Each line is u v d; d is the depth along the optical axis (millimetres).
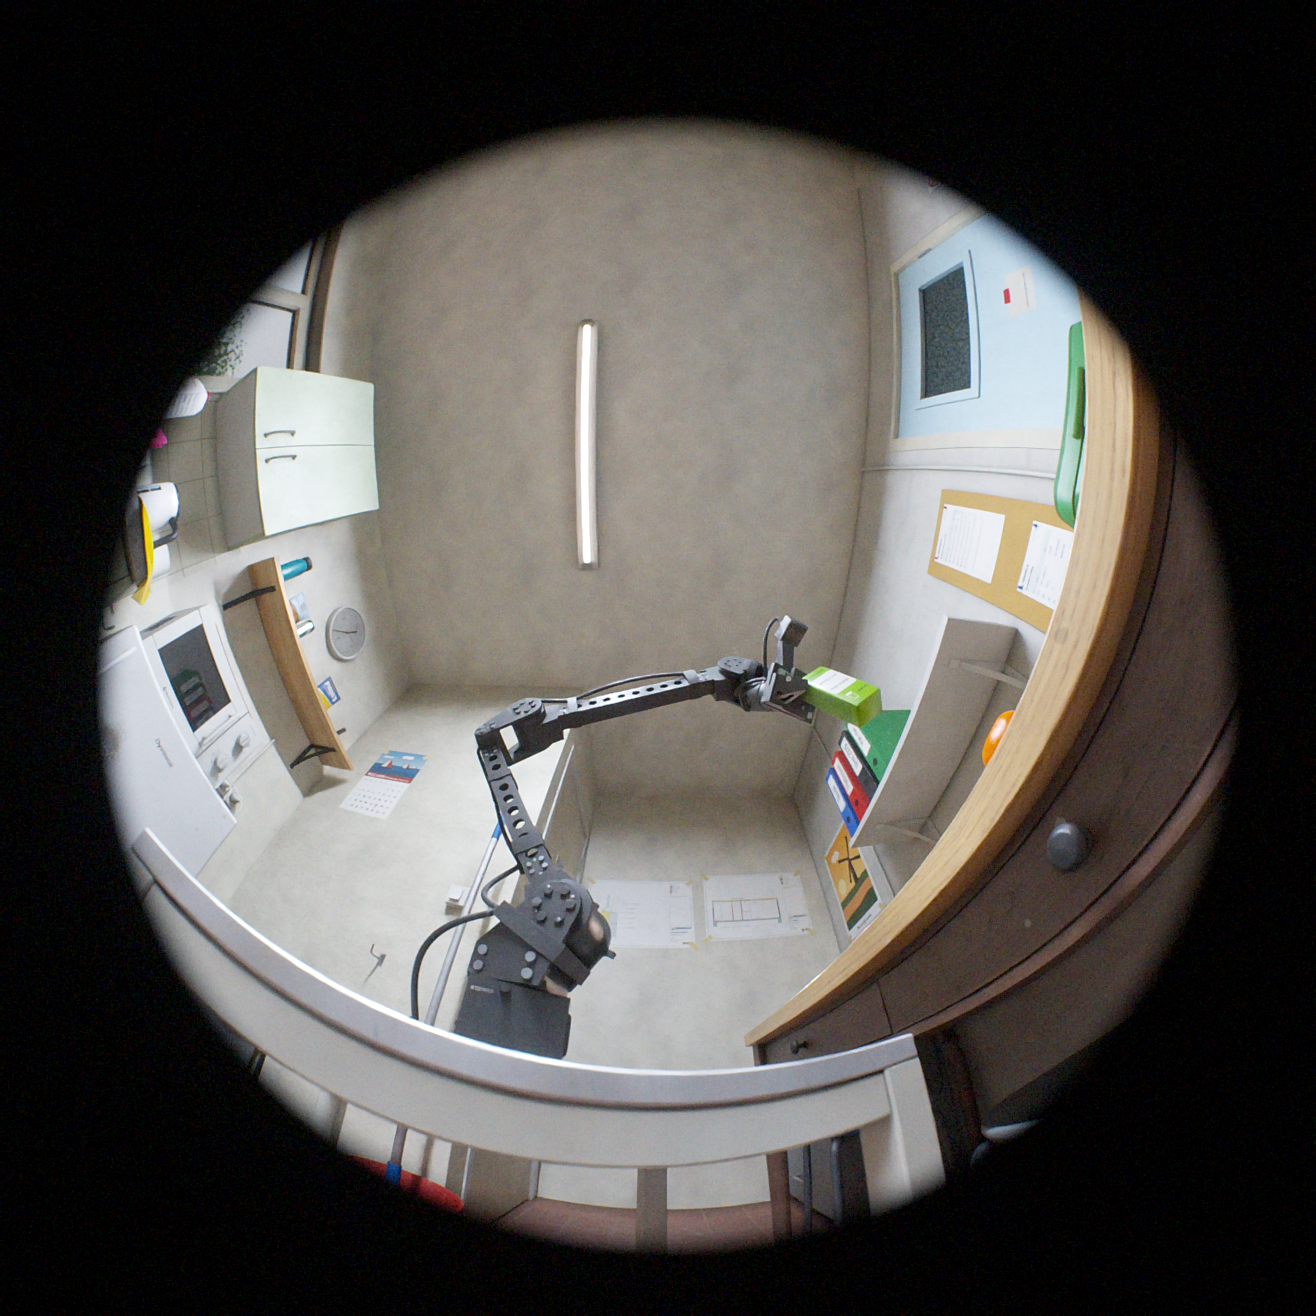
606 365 1291
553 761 1559
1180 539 63
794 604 1881
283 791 1022
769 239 898
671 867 2063
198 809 360
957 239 390
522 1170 479
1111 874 105
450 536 1672
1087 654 131
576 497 1568
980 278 426
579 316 1150
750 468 1544
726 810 2480
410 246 741
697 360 1284
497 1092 70
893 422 1174
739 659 712
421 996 634
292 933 633
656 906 1826
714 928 1710
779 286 1052
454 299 1010
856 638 1723
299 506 813
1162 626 87
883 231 664
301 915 702
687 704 2189
